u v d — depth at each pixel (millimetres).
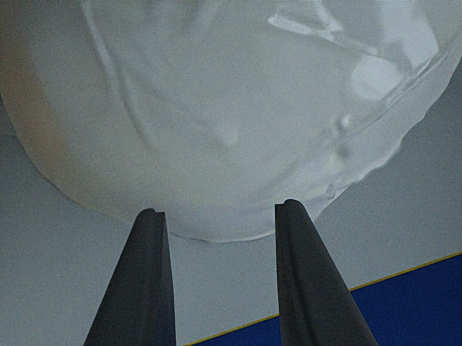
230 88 137
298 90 139
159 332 93
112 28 135
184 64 136
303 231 99
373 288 346
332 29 136
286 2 133
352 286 246
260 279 244
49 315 249
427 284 339
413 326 332
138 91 139
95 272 240
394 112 149
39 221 228
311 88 139
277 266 108
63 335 255
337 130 146
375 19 138
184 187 151
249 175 149
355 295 347
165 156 146
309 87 139
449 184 225
